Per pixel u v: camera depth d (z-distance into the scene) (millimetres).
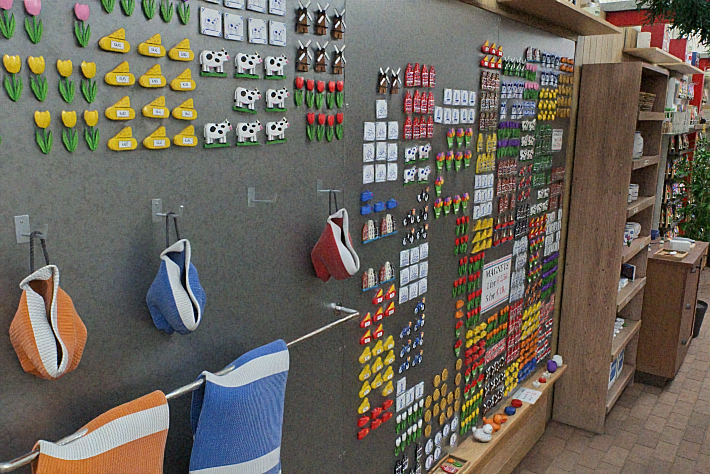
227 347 1354
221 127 1243
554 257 3209
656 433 3513
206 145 1222
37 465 996
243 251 1355
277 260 1451
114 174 1072
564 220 3366
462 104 2118
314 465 1688
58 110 976
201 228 1248
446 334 2275
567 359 3536
